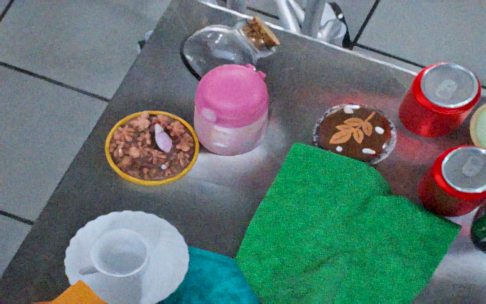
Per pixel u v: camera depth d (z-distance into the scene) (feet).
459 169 3.978
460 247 4.292
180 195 4.339
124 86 4.462
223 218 4.315
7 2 7.733
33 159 7.422
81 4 7.735
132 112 4.432
